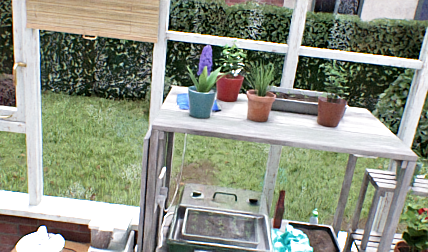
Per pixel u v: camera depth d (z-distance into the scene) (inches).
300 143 54.83
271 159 82.41
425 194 72.24
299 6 72.69
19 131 83.10
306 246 72.91
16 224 89.39
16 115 82.89
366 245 76.15
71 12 73.92
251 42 75.59
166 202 81.99
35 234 83.22
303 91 74.26
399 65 75.63
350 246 83.21
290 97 70.72
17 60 79.15
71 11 73.86
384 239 59.28
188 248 68.57
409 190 69.35
